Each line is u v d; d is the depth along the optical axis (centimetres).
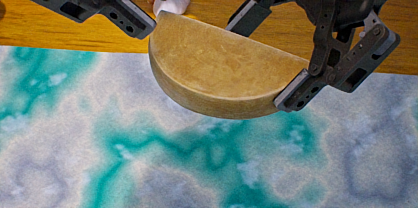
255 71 76.3
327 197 111.3
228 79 75.9
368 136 117.7
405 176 113.7
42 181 111.3
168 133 116.4
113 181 111.3
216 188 111.4
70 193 110.2
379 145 116.8
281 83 75.5
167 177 112.1
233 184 111.9
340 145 116.6
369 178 113.3
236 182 112.2
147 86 121.4
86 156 113.9
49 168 112.6
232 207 109.6
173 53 77.9
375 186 112.6
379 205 110.7
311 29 130.6
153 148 114.6
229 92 75.1
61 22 129.8
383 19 132.6
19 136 115.7
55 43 127.1
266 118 119.1
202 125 118.0
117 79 122.4
